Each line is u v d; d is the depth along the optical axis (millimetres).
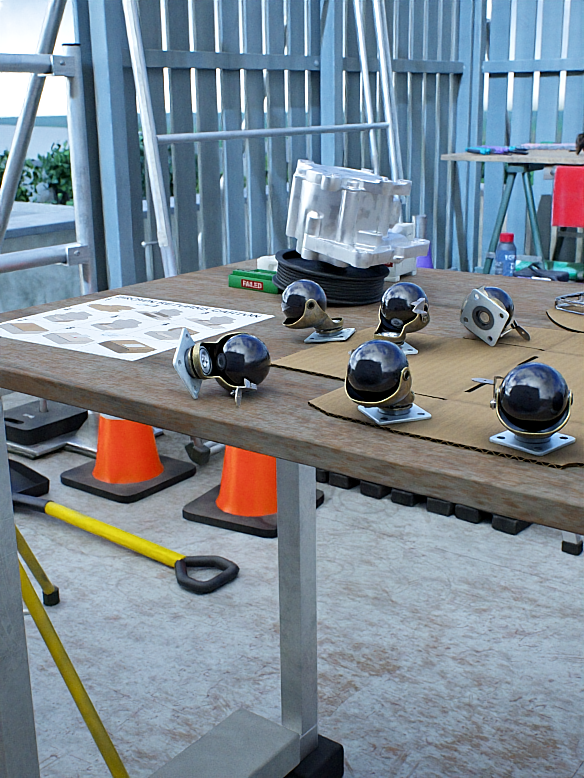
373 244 989
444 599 2045
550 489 533
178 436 3056
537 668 1794
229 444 658
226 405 687
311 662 1438
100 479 2652
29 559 1915
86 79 2734
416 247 1023
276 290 1069
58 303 1041
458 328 902
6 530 949
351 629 1935
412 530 2371
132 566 2210
